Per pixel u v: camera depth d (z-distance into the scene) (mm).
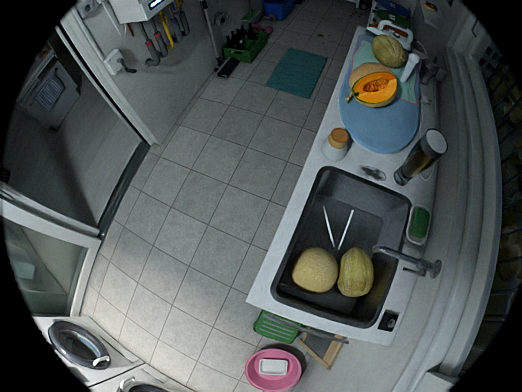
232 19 1882
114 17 815
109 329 1312
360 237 892
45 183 1767
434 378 309
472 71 639
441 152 492
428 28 1077
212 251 1517
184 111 1900
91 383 624
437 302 443
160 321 1356
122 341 1285
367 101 679
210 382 1200
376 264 788
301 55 2068
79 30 666
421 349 404
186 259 1503
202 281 1453
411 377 377
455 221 508
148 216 1609
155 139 1730
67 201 1680
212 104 1906
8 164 1959
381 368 514
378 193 747
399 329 562
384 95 652
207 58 1869
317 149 776
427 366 365
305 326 1334
